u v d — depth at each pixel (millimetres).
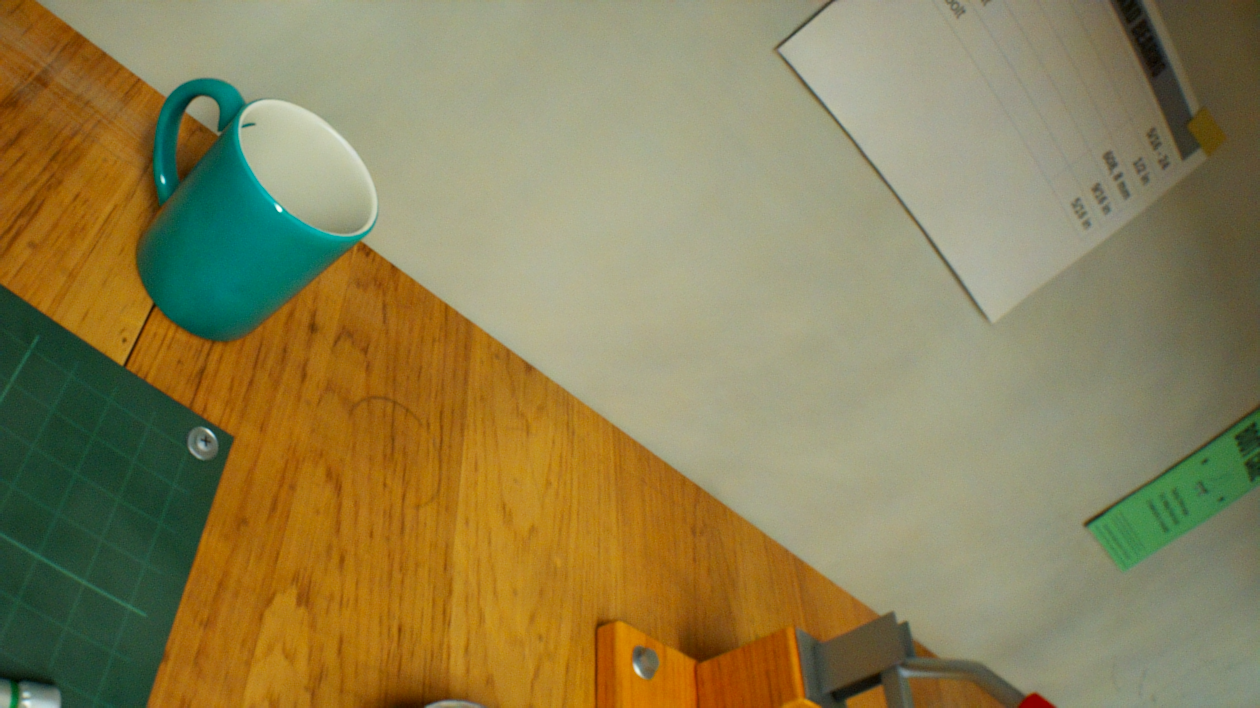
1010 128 435
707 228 513
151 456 355
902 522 650
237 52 495
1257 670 792
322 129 422
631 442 619
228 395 408
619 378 595
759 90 456
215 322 406
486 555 450
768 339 556
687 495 626
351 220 415
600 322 568
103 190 436
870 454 607
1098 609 709
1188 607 699
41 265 382
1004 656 775
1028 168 446
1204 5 364
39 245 388
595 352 584
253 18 481
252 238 370
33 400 334
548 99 482
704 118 472
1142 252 464
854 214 490
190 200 387
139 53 505
